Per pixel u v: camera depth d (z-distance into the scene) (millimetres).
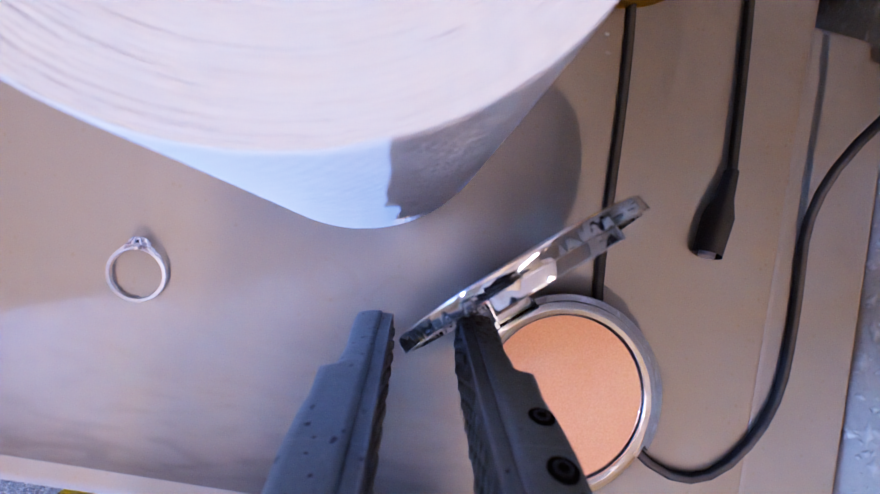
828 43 161
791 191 157
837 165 145
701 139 154
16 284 129
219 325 135
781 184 156
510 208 146
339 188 62
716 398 150
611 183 146
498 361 92
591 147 150
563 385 137
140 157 135
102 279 132
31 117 132
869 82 162
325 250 139
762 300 154
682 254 151
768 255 155
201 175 136
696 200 153
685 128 154
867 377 153
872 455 147
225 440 133
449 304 76
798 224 156
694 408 149
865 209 159
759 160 156
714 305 152
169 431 132
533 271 71
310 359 137
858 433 152
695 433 149
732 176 148
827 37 161
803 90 160
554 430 69
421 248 142
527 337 136
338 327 138
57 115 133
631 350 138
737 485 150
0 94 131
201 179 136
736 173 148
